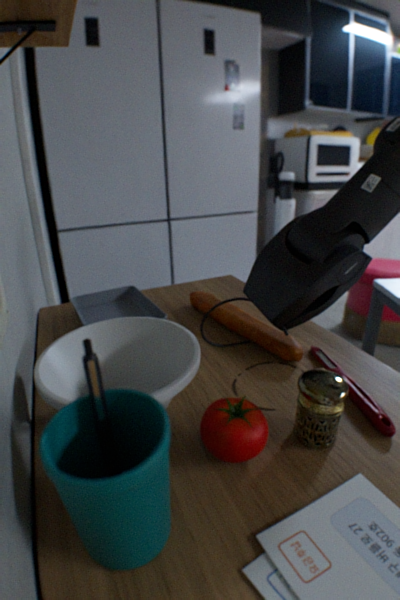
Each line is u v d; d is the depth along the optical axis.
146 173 1.718
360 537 0.202
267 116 2.616
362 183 0.321
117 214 1.726
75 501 0.158
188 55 1.600
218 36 1.624
